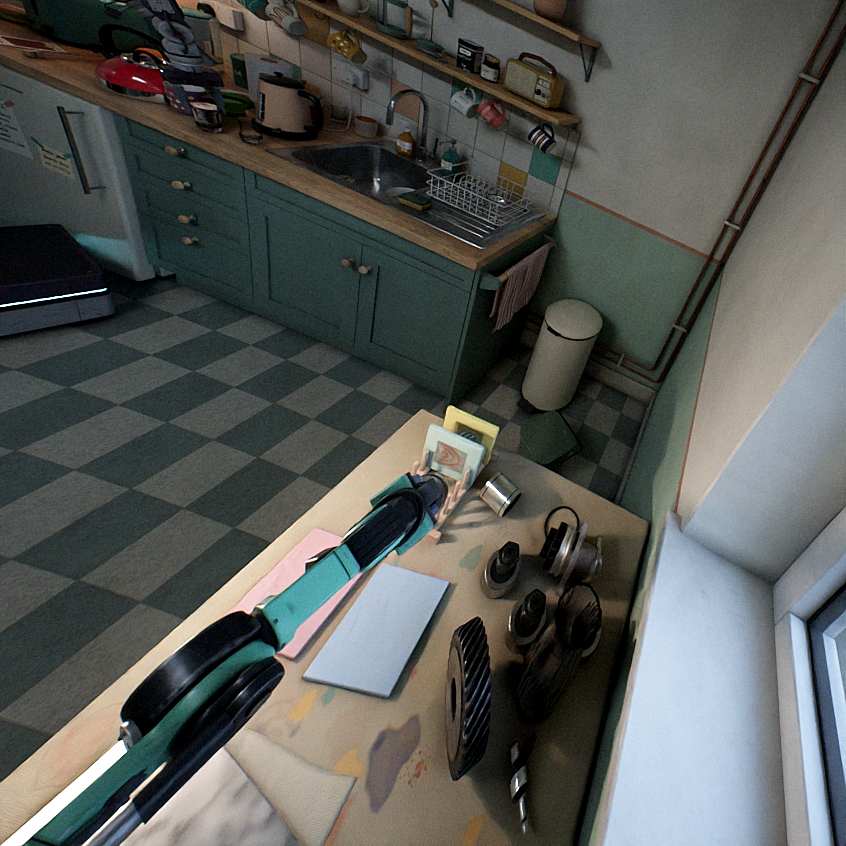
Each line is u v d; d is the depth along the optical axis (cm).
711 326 140.7
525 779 59.7
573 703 67.5
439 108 194.2
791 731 53.9
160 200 173.6
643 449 172.8
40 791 52.9
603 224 198.1
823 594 59.9
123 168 170.4
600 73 171.8
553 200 198.6
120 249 184.6
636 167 183.4
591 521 88.8
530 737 63.6
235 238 173.6
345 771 57.3
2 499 131.6
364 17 181.3
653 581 63.2
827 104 120.9
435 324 168.6
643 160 181.4
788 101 156.6
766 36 153.1
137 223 181.0
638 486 139.8
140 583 124.1
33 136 169.1
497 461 92.1
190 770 29.1
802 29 149.9
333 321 180.7
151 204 175.4
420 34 184.0
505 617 72.1
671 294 204.0
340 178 160.2
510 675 67.4
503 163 197.3
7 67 156.2
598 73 172.0
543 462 163.2
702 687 56.0
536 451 165.9
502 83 178.5
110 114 161.8
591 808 59.6
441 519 78.8
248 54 173.6
